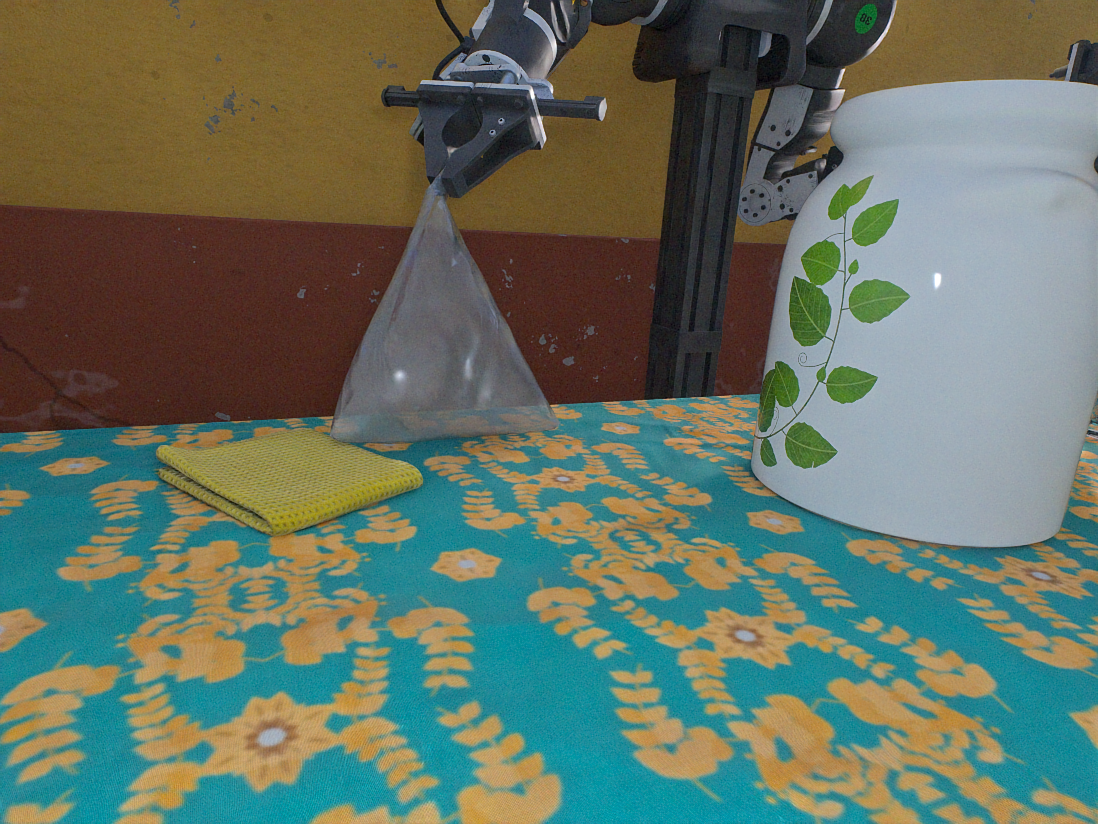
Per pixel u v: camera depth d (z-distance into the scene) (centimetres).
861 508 40.1
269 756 21.9
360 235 97.6
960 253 35.7
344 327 100.1
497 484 43.8
